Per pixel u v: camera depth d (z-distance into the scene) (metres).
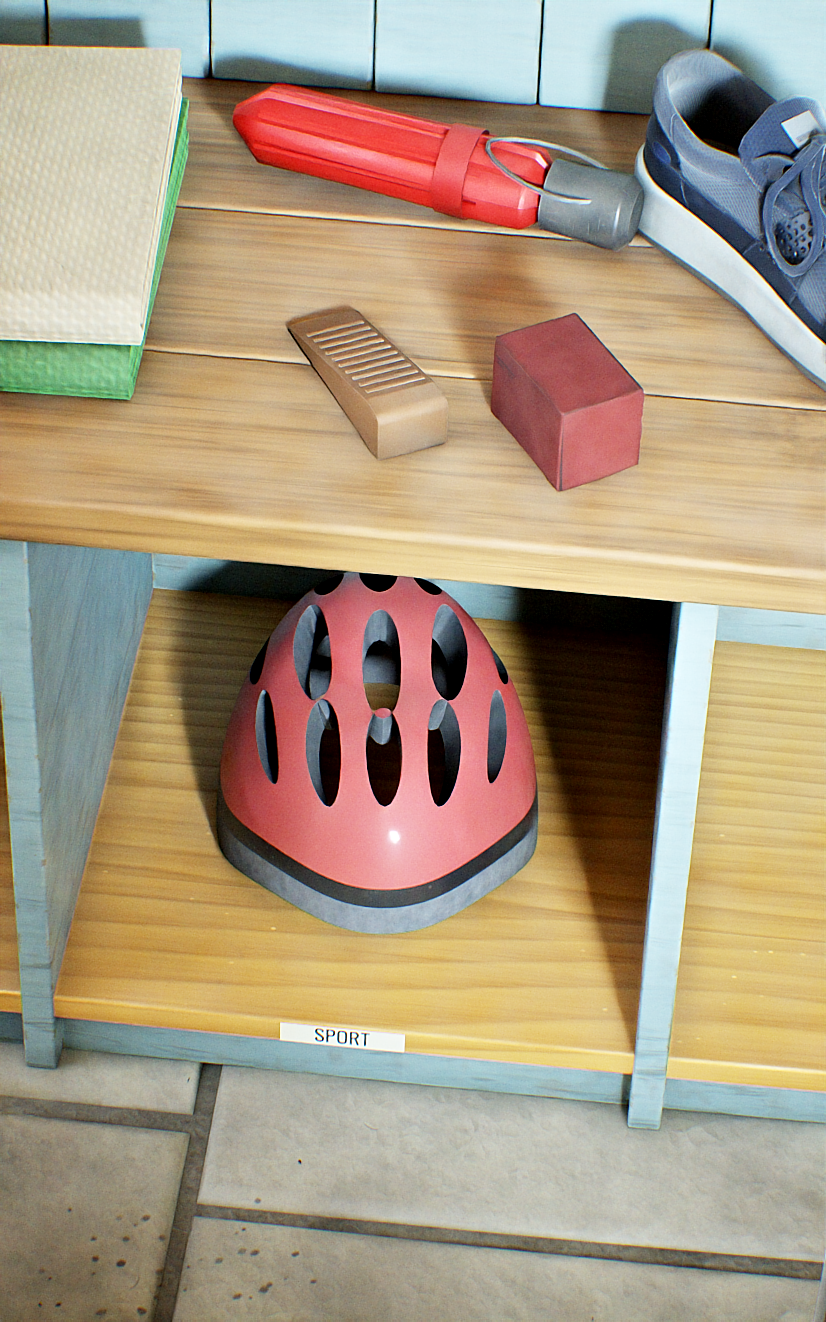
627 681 2.379
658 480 1.904
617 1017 2.156
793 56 2.121
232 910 2.212
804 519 1.884
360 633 2.201
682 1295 2.080
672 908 2.047
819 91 2.135
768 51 2.121
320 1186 2.133
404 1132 2.167
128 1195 2.123
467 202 2.049
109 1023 2.188
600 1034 2.145
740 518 1.882
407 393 1.904
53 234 1.934
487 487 1.895
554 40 2.133
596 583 1.872
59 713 2.081
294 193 2.091
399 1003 2.159
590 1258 2.101
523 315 2.009
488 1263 2.094
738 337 2.001
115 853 2.245
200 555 1.888
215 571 2.418
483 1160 2.152
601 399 1.870
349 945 2.193
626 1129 2.174
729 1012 2.161
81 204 1.956
